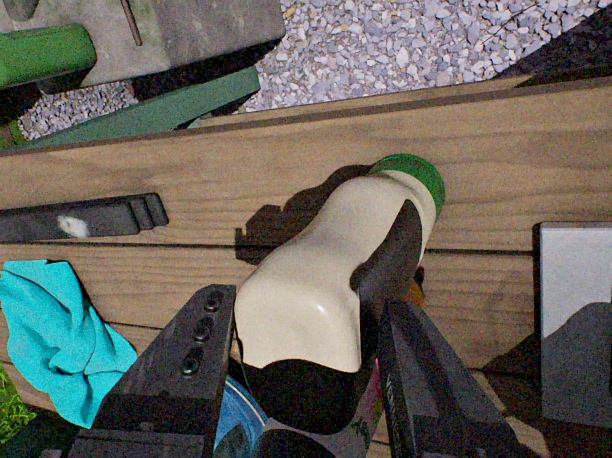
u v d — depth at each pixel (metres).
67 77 0.911
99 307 0.559
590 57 0.942
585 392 0.331
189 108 1.020
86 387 0.596
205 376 0.159
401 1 1.034
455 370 0.173
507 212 0.310
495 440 0.151
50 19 0.866
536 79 0.737
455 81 1.063
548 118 0.276
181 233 0.446
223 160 0.388
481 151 0.300
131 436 0.133
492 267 0.331
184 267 0.465
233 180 0.393
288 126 0.350
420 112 0.305
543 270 0.305
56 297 0.574
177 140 0.399
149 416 0.146
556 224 0.296
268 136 0.360
